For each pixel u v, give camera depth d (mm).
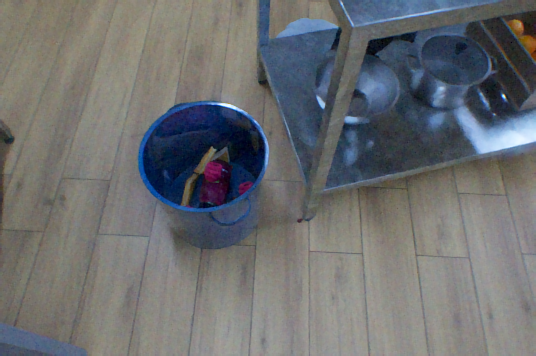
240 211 1232
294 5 2013
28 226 1460
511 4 755
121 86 1760
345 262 1418
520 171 1598
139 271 1391
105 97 1731
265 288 1372
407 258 1428
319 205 1516
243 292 1365
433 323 1329
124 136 1642
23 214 1480
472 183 1569
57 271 1387
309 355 1278
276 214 1496
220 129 1412
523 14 1615
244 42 1892
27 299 1343
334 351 1285
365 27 711
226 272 1395
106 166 1577
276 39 1599
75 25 1924
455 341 1304
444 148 1378
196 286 1371
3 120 1668
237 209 1206
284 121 1422
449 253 1439
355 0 732
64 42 1873
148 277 1383
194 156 1536
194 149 1499
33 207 1494
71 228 1459
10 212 1483
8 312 1323
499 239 1466
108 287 1365
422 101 1461
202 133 1431
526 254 1442
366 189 1550
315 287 1376
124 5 1992
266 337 1301
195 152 1517
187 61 1832
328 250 1436
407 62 1404
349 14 715
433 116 1439
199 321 1320
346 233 1467
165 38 1895
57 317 1318
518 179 1581
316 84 1390
